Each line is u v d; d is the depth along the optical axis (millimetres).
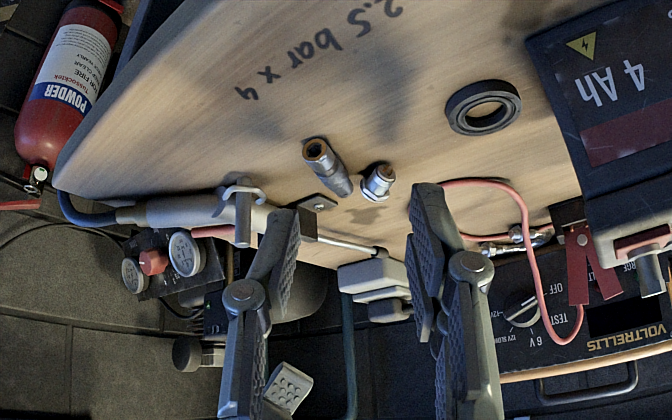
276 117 182
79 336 660
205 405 841
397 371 724
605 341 328
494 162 236
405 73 159
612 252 125
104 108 169
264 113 178
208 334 526
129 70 159
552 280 380
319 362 841
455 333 106
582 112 117
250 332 115
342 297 746
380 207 291
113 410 663
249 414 93
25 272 604
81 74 633
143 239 618
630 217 100
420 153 222
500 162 237
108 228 780
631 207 100
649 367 457
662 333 293
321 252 387
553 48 129
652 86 101
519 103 169
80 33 645
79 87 626
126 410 686
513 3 122
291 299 593
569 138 119
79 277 695
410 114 187
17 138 556
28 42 687
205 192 249
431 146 215
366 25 133
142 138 186
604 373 499
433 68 156
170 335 836
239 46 138
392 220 319
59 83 593
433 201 147
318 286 649
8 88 635
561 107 123
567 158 235
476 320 100
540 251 399
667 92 98
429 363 690
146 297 642
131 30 272
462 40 141
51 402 568
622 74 109
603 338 330
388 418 710
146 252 556
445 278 133
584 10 122
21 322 571
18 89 655
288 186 250
